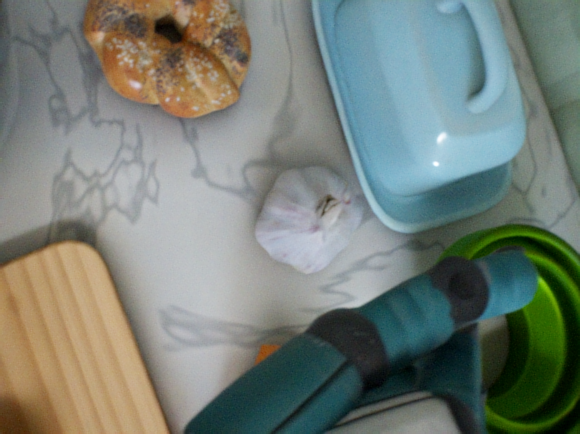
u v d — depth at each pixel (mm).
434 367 177
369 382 160
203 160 404
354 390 154
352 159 419
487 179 455
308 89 432
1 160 367
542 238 395
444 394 164
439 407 154
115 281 378
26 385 338
